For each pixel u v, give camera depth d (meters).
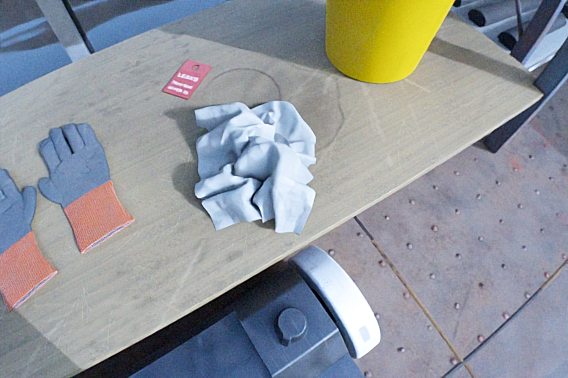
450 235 0.698
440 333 0.601
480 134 0.558
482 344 0.586
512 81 0.624
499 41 0.822
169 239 0.477
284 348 0.410
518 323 0.601
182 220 0.491
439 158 0.535
